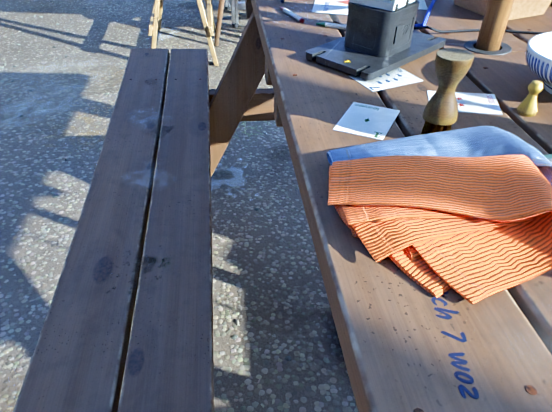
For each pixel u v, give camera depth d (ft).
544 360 1.233
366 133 2.104
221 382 3.996
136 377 2.322
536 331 1.356
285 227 5.542
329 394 3.937
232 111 5.046
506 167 1.631
